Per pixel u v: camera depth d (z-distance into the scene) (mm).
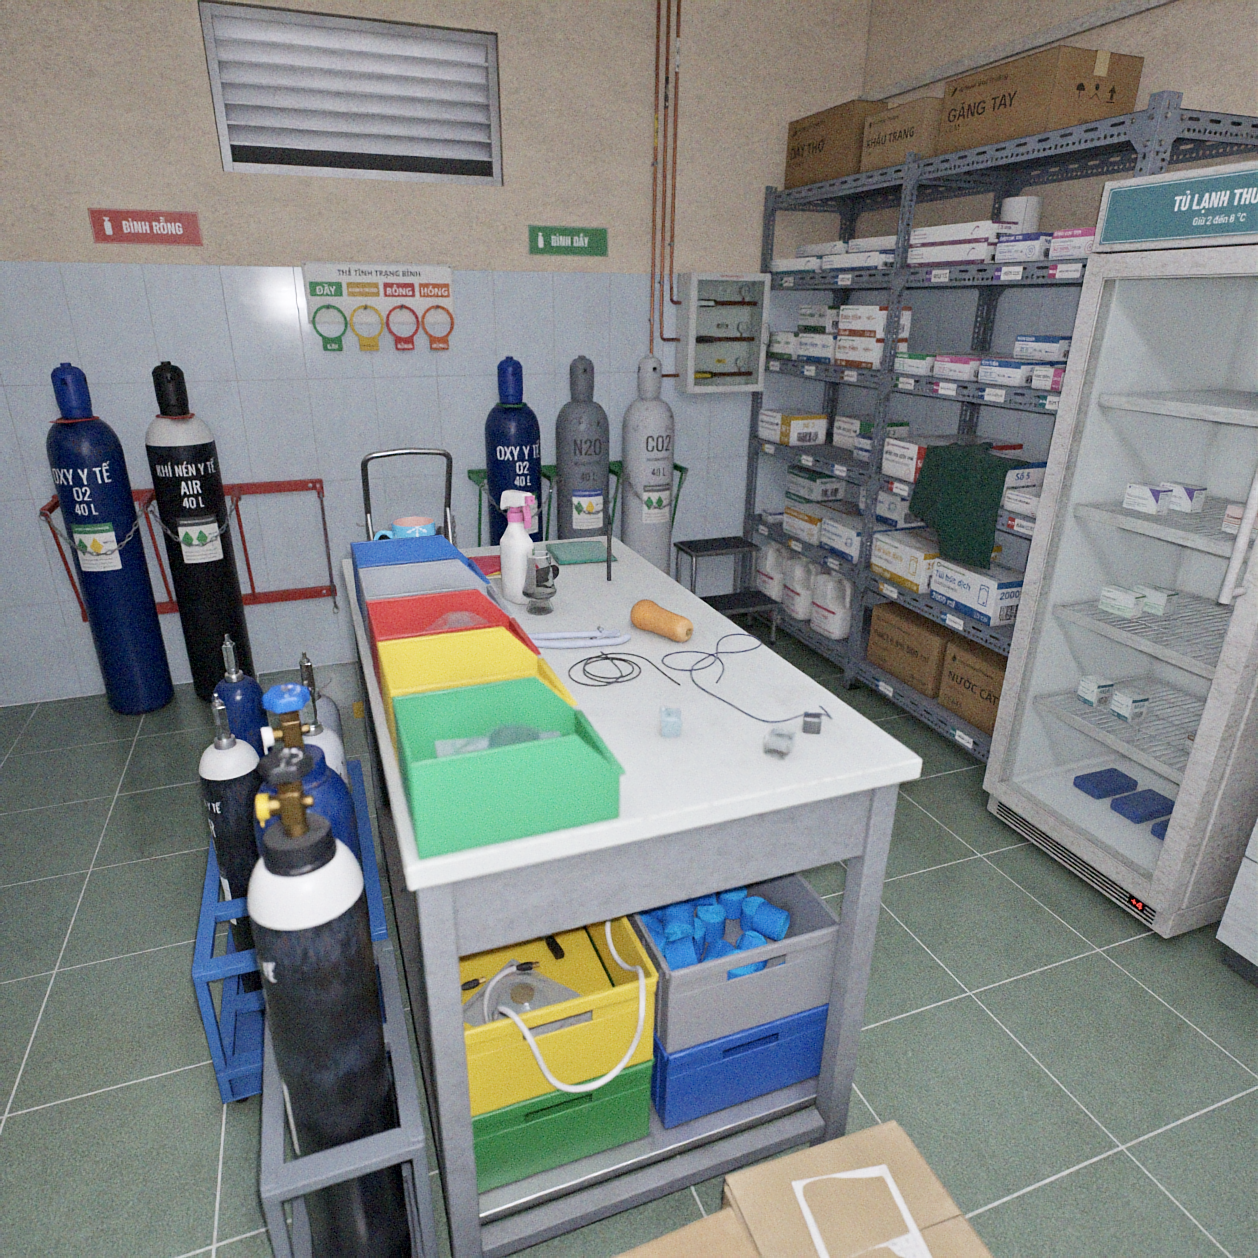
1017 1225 1427
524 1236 1217
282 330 3106
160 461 2893
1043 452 2914
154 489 2971
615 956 1311
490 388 3447
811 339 3371
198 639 3141
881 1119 1611
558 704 1107
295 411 3219
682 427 3811
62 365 2764
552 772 942
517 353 3436
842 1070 1342
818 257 3280
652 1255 1015
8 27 2558
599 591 1785
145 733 3026
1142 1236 1411
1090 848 2167
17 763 2824
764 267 3598
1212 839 1944
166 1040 1772
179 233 2889
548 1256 1375
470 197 3172
